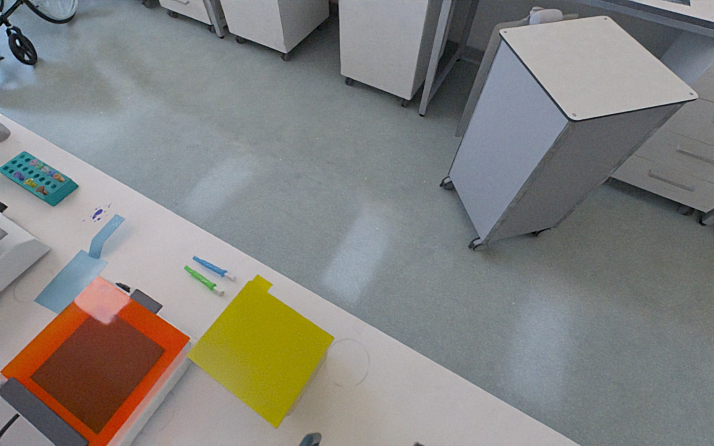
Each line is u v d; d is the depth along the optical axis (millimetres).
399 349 600
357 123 2154
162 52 2497
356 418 544
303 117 2172
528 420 547
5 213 728
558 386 1386
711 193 1659
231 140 2055
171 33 2625
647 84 1042
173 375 539
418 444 237
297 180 1908
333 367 582
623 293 1600
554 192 1348
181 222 725
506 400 1355
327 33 2669
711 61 1314
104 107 2182
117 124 2105
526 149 1188
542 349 1460
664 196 1788
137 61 2436
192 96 2254
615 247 1727
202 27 2676
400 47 1904
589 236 1758
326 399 557
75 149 1993
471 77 2419
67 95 2234
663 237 1764
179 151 2001
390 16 1798
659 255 1708
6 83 2283
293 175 1926
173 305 632
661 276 1649
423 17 1716
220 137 2066
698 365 1439
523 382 1391
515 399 1358
